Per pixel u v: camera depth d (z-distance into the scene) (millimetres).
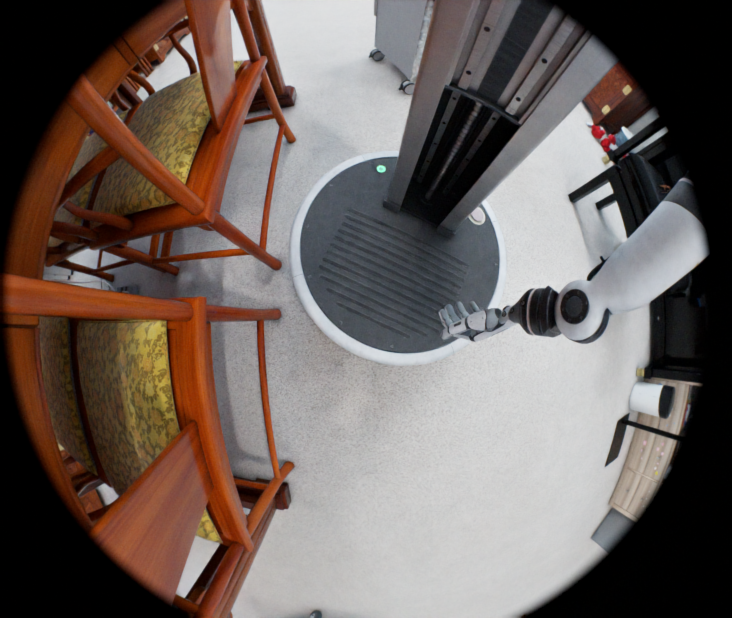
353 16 972
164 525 124
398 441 728
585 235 800
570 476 687
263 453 721
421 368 751
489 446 721
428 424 734
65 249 352
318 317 505
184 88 344
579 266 785
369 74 873
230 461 715
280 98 786
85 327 298
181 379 326
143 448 269
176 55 980
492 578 613
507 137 271
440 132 339
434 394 743
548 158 837
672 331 540
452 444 725
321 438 729
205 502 249
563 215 806
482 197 336
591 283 165
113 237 351
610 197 691
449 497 701
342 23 953
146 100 353
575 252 791
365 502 703
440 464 718
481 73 148
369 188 532
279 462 718
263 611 571
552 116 135
